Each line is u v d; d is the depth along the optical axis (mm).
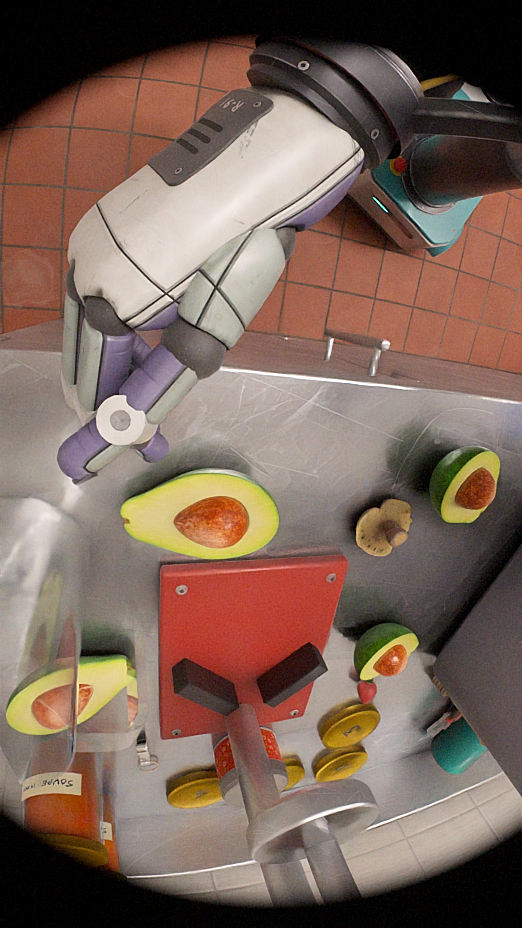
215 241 108
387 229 989
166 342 121
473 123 93
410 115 102
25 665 311
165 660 334
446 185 750
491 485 302
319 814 188
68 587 291
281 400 278
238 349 513
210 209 104
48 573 281
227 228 107
